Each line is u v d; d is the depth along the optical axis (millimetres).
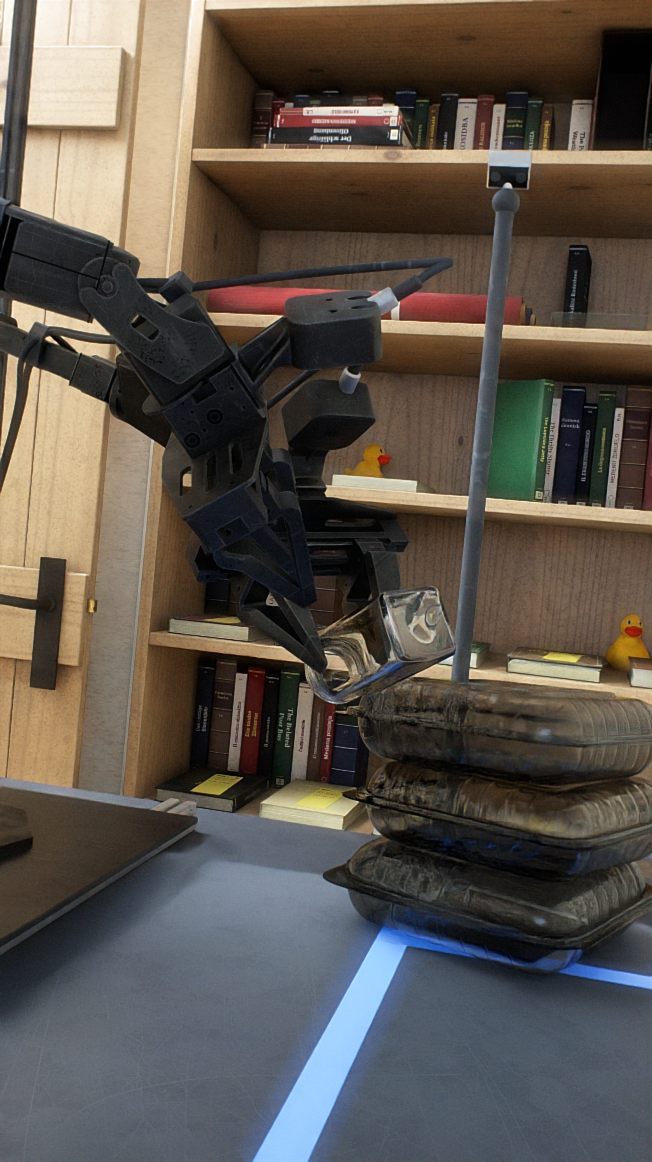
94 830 972
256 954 815
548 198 1794
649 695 1610
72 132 1682
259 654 1752
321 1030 698
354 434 709
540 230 1970
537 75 1892
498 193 1102
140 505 2210
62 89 1668
